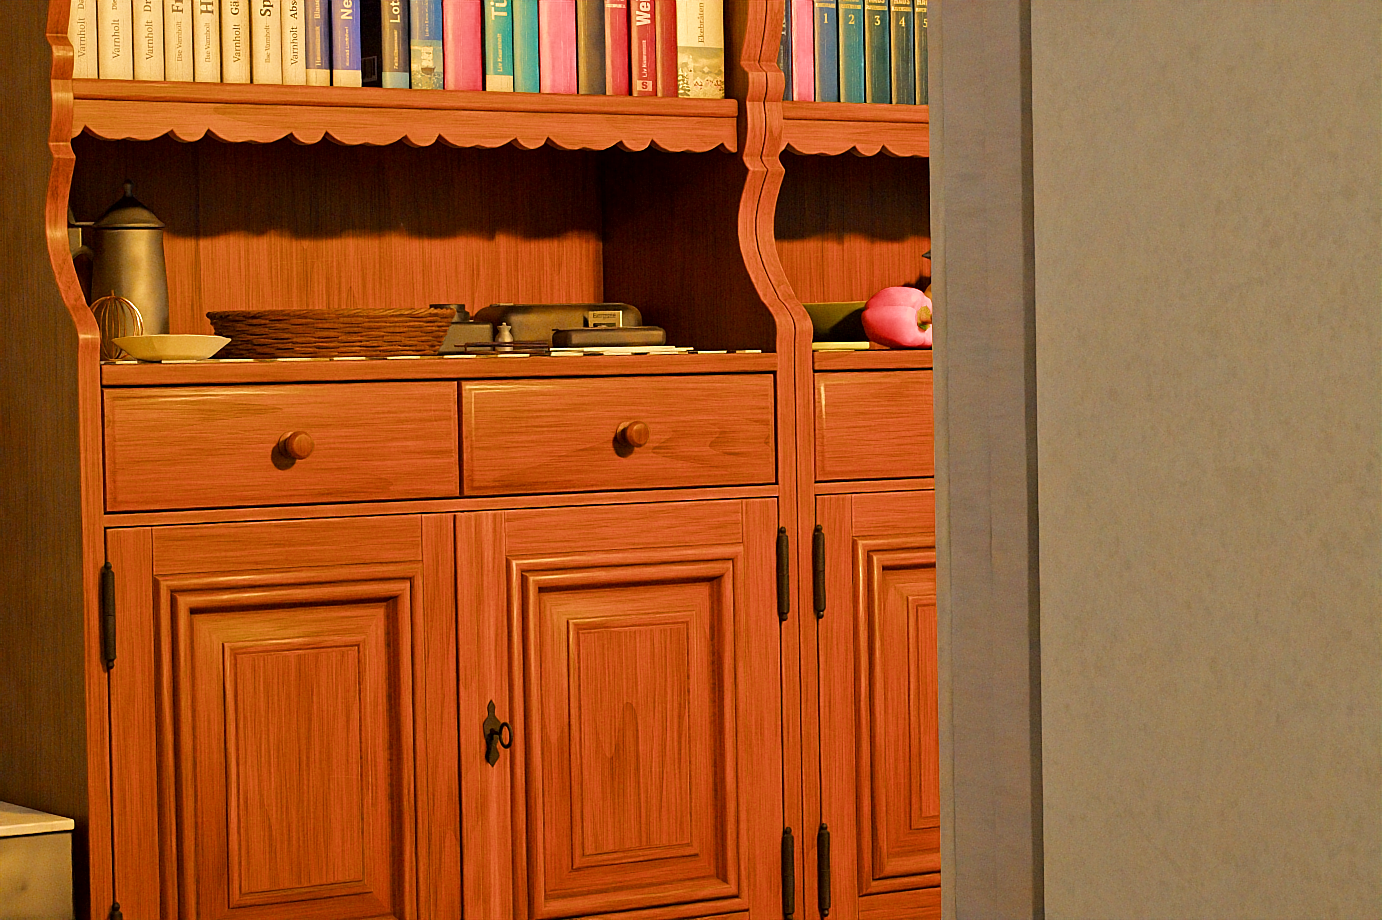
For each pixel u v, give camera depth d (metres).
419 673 3.648
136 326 3.743
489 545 3.703
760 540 3.902
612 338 3.897
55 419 3.485
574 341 3.887
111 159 3.849
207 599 3.504
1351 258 1.407
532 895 3.730
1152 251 1.509
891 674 4.010
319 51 3.672
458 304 3.979
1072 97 1.551
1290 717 1.446
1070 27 1.550
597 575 3.766
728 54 3.971
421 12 3.737
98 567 3.450
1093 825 1.555
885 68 4.090
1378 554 1.400
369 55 3.738
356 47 3.693
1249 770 1.468
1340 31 1.408
